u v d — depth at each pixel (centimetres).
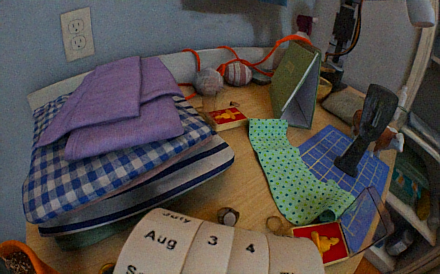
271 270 6.3
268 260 6.8
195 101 40.7
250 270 6.3
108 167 13.0
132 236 7.1
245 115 34.7
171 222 8.6
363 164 27.0
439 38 33.6
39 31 20.6
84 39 28.6
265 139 31.0
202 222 9.8
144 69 26.5
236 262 6.7
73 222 12.4
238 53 53.6
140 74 22.9
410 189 56.3
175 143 16.2
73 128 13.6
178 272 6.1
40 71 25.3
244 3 47.3
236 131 32.6
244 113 37.9
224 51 50.1
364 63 59.0
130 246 6.6
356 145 22.9
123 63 26.5
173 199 19.5
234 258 6.8
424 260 37.5
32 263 5.6
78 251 13.4
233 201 21.3
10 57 18.0
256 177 24.5
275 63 66.8
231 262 6.6
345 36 46.2
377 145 26.5
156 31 38.7
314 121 37.9
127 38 35.4
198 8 41.0
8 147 25.4
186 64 45.5
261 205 21.0
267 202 21.3
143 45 38.9
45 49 23.8
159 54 42.9
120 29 33.1
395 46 43.4
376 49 51.5
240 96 44.4
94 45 31.3
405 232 61.8
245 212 20.2
